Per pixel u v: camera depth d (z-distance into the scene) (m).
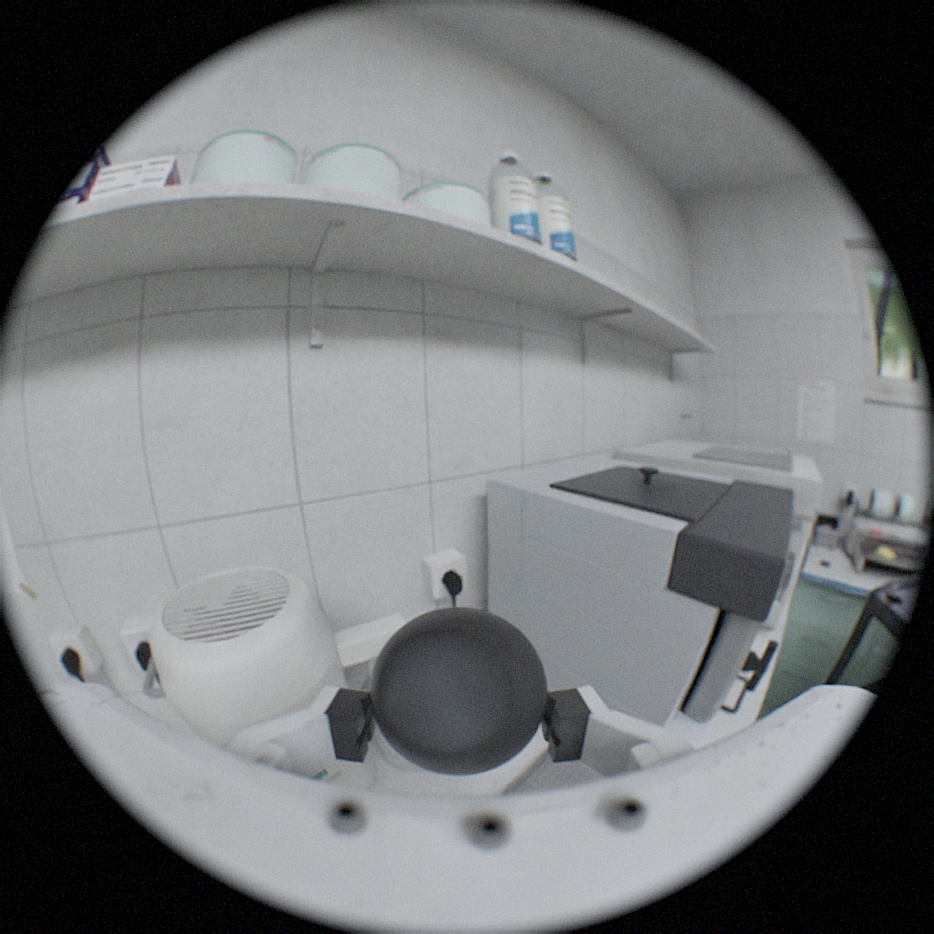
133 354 0.316
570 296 0.648
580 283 0.563
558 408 0.812
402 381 0.573
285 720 0.059
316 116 0.367
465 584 0.665
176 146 0.243
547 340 0.760
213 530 0.424
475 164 0.577
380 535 0.591
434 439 0.627
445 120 0.509
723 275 1.226
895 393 0.571
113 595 0.320
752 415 1.266
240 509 0.447
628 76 0.518
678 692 0.314
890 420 0.586
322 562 0.535
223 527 0.434
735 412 1.348
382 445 0.570
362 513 0.566
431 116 0.489
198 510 0.408
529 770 0.375
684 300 1.307
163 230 0.220
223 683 0.195
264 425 0.454
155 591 0.368
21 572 0.195
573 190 0.767
